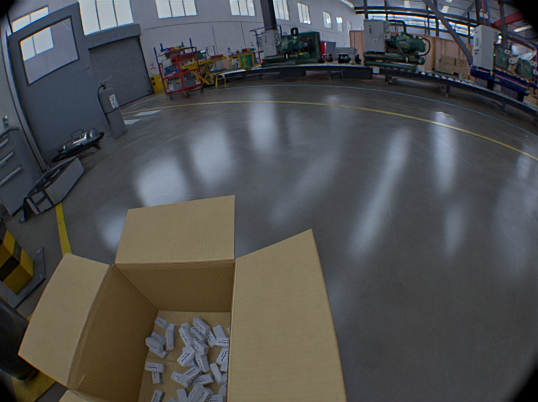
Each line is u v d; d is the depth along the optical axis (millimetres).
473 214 524
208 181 921
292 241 286
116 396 220
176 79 9849
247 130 1395
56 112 1726
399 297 398
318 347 168
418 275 426
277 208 712
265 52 3660
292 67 3238
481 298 315
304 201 721
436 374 237
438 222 539
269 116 1605
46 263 615
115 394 220
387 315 373
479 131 1087
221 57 4421
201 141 1367
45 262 620
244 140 1250
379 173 792
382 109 1524
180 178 988
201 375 324
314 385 142
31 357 140
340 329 375
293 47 3229
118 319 313
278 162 966
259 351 193
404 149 933
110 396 207
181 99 3676
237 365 190
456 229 499
